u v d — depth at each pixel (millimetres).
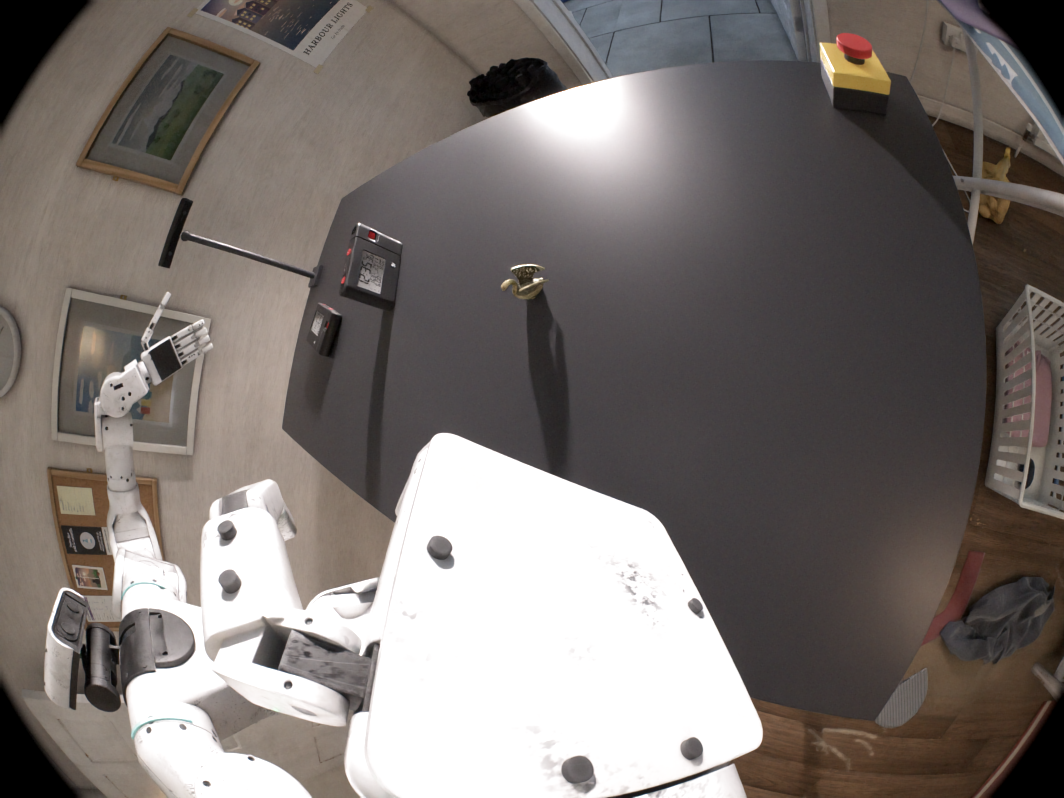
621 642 56
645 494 298
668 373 299
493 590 55
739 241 268
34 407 266
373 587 530
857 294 205
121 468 377
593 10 1451
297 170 828
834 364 217
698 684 52
